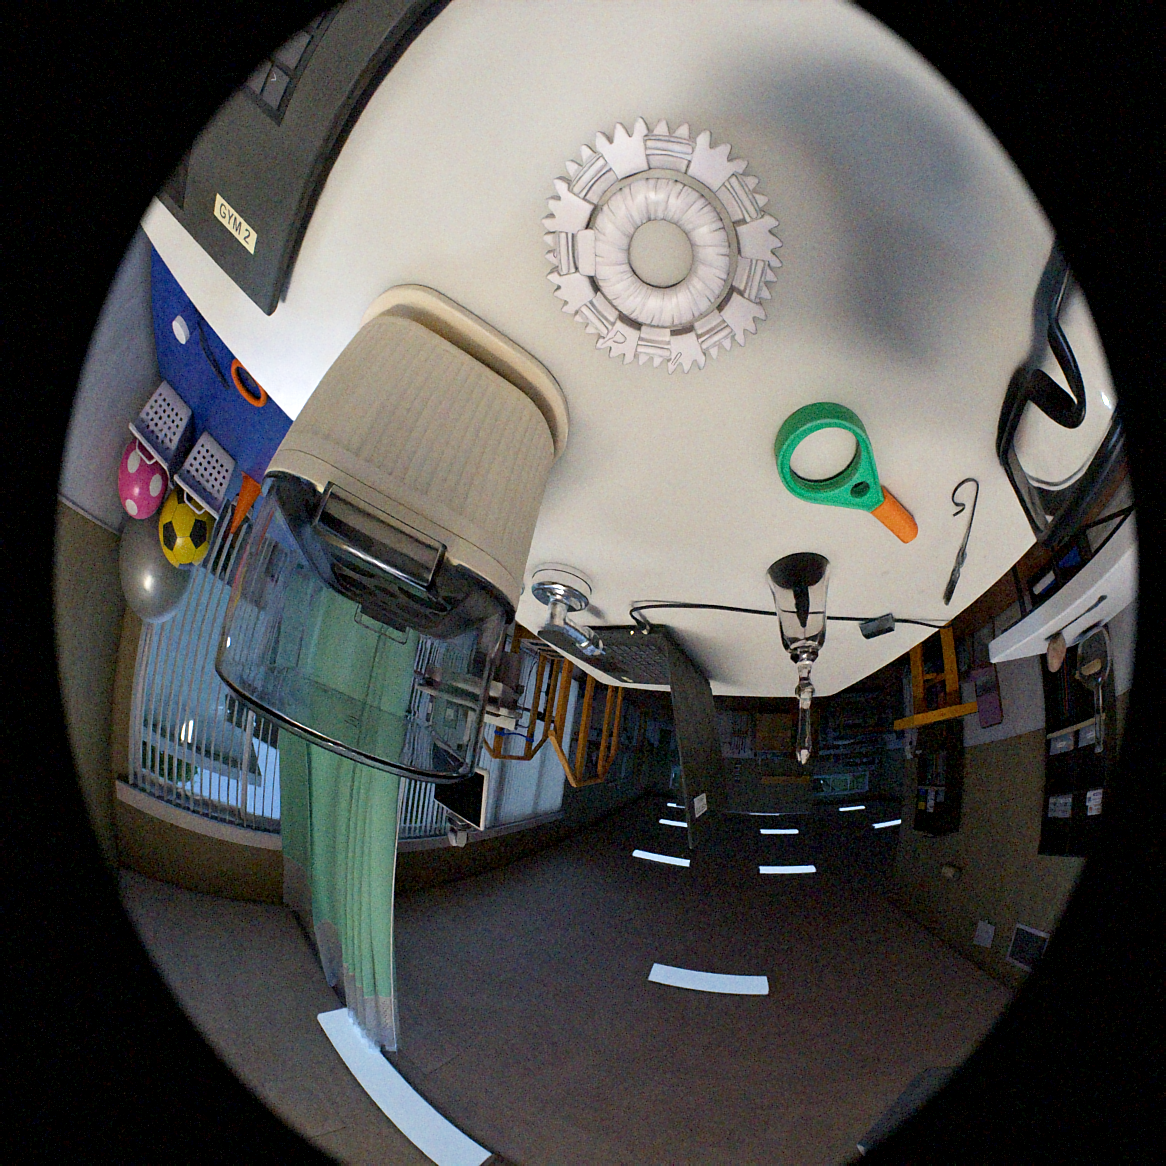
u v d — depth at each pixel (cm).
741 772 653.2
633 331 11.4
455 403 11.4
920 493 13.3
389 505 9.1
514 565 13.1
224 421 46.6
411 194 6.5
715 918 291.5
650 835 683.2
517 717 159.8
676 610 38.3
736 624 38.7
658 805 1073.5
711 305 10.3
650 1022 126.6
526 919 260.5
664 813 945.7
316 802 109.5
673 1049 96.2
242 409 44.7
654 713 1035.2
